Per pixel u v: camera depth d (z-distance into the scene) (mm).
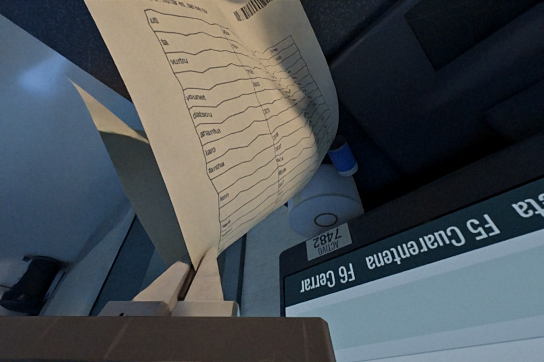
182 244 151
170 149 92
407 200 214
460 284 158
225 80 115
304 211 318
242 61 133
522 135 220
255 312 454
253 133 127
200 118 102
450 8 198
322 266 239
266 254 514
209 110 106
